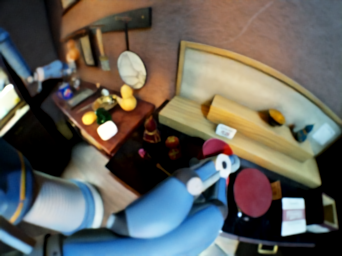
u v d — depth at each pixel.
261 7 0.138
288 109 0.264
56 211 0.352
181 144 0.363
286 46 0.168
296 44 0.143
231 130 0.318
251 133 0.322
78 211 0.521
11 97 0.438
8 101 0.411
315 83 0.159
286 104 0.260
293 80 0.210
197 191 0.096
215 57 0.304
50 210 0.314
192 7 0.227
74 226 0.448
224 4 0.184
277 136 0.271
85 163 1.082
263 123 0.297
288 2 0.082
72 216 0.453
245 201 0.206
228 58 0.285
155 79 0.488
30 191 0.223
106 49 0.485
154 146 0.352
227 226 0.196
